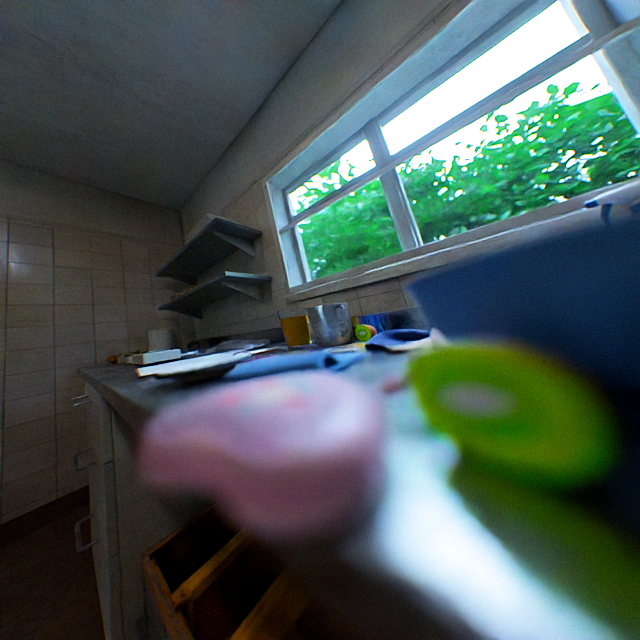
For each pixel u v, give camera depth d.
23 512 0.927
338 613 0.057
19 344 1.045
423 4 0.601
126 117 1.051
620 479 0.061
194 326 1.663
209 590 0.392
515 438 0.067
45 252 1.198
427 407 0.090
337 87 0.789
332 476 0.059
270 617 0.202
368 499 0.066
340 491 0.059
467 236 0.521
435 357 0.086
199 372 0.282
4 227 1.116
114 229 1.469
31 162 1.220
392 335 0.414
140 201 1.644
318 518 0.056
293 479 0.058
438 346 0.085
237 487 0.061
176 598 0.365
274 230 0.992
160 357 0.706
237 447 0.066
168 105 1.023
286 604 0.210
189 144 1.240
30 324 1.087
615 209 0.384
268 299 1.063
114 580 0.438
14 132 1.051
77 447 1.083
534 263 0.096
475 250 0.515
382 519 0.059
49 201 1.273
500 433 0.070
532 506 0.057
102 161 1.274
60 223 1.275
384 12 0.672
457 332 0.146
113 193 1.527
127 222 1.539
